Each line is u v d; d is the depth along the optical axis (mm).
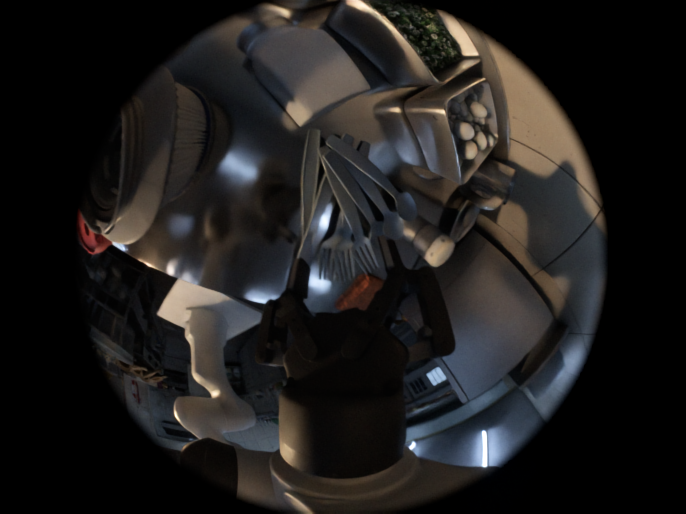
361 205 145
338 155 107
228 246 133
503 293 280
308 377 73
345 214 144
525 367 141
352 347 72
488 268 338
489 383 192
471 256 390
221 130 66
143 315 429
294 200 136
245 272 163
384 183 138
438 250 219
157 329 770
